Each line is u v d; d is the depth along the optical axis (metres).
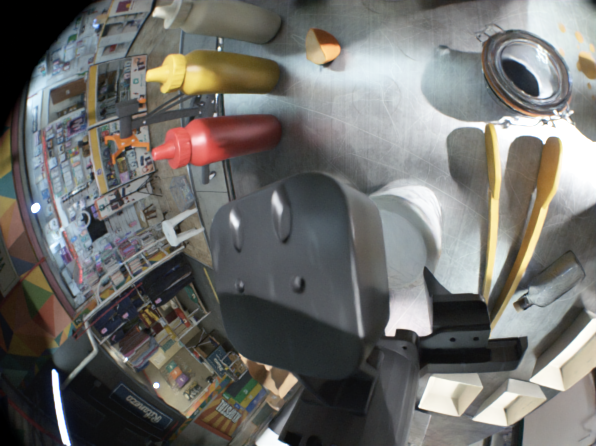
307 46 0.157
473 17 0.078
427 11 0.094
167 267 2.892
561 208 0.145
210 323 4.740
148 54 1.105
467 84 0.134
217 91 0.162
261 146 0.242
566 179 0.128
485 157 0.168
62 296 1.190
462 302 0.095
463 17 0.083
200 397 4.175
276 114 0.243
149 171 2.260
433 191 0.216
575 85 0.064
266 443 0.187
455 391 0.377
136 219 3.537
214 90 0.157
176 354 5.129
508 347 0.086
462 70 0.127
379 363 0.083
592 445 0.324
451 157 0.187
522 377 0.276
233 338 0.059
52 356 0.851
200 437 3.992
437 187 0.212
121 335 2.212
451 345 0.095
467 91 0.138
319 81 0.195
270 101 0.234
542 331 0.221
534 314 0.219
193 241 2.727
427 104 0.166
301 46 0.170
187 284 3.257
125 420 2.007
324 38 0.142
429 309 0.140
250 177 0.329
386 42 0.138
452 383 0.368
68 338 1.214
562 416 0.757
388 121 0.195
